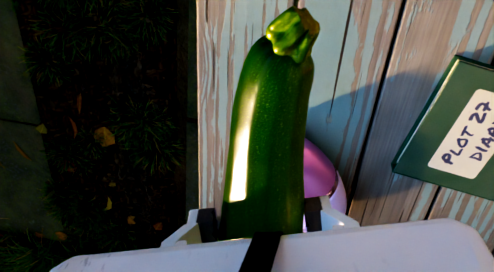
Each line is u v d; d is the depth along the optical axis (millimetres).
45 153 1657
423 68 487
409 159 537
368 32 471
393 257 205
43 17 1301
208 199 653
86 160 1633
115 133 1538
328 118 542
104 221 1829
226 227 264
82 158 1645
